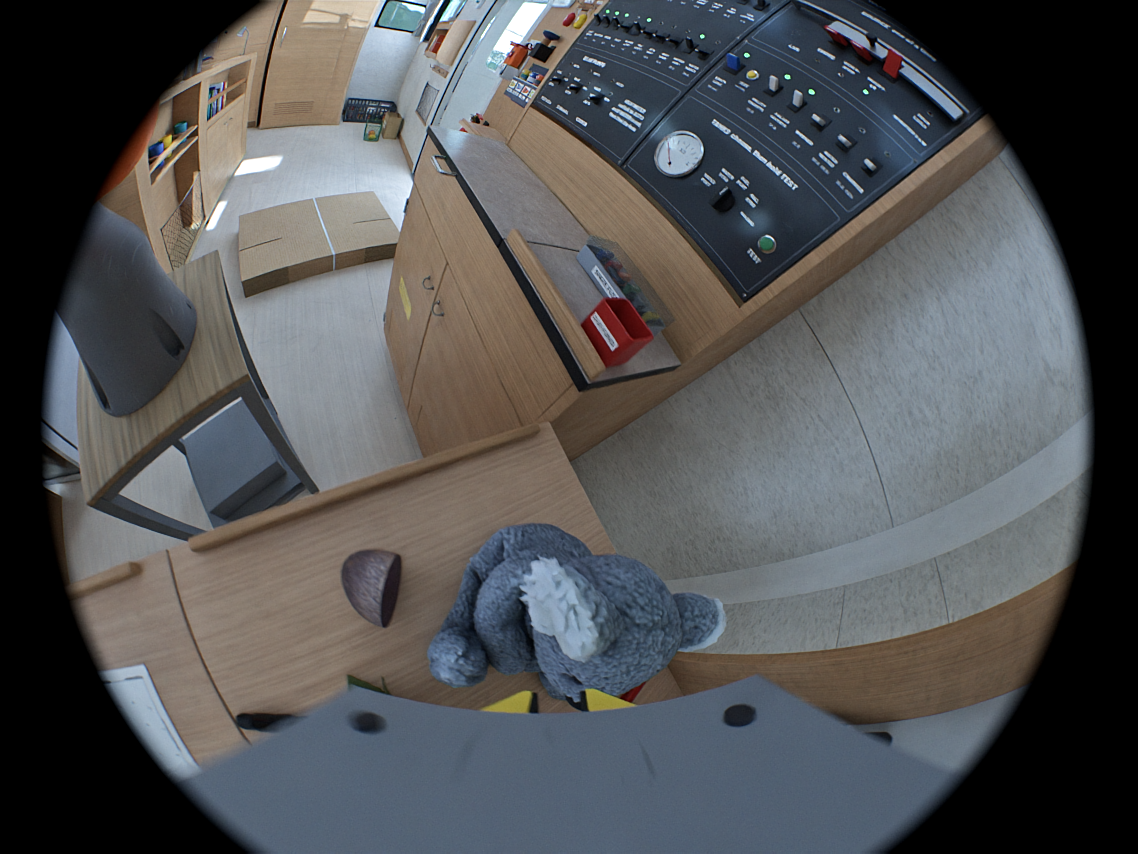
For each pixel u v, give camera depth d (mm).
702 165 327
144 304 105
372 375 1055
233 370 262
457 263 487
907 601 281
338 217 1102
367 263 1227
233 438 499
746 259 343
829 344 472
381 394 1050
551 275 376
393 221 1437
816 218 249
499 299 418
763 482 660
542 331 369
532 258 334
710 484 776
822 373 499
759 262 331
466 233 443
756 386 623
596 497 1133
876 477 441
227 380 253
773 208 285
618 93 351
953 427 284
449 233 487
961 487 273
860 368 432
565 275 395
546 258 390
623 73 321
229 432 495
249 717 81
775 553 661
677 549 909
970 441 251
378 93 1682
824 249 257
